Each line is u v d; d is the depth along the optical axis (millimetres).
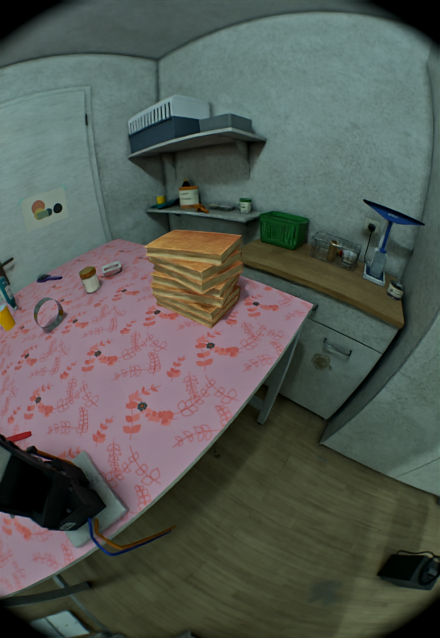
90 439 294
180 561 533
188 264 430
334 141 607
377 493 672
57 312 598
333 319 741
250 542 620
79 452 271
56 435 287
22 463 120
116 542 569
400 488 632
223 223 1333
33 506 109
